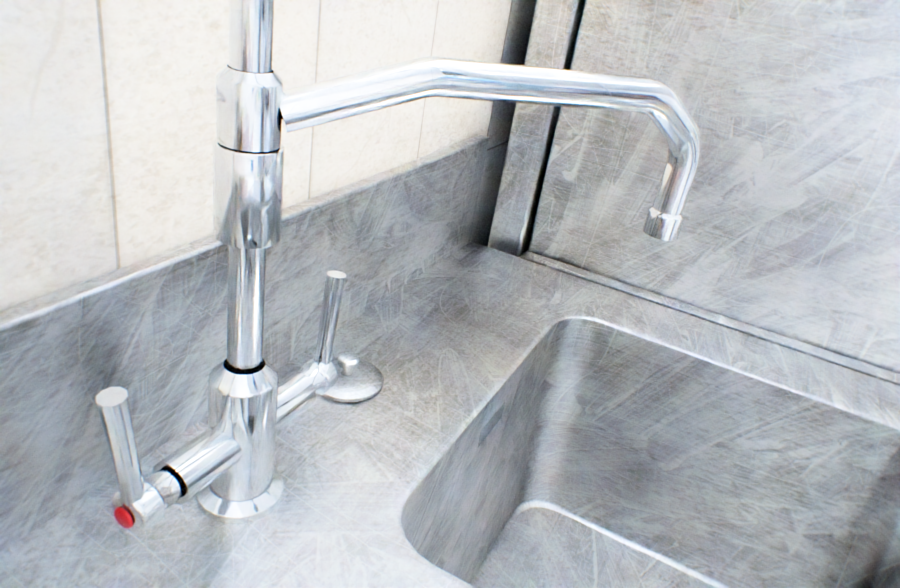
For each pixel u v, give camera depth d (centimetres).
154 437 51.5
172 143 46.0
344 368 61.7
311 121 37.8
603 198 91.3
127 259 45.9
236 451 44.7
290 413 49.2
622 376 83.1
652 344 80.2
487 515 78.0
